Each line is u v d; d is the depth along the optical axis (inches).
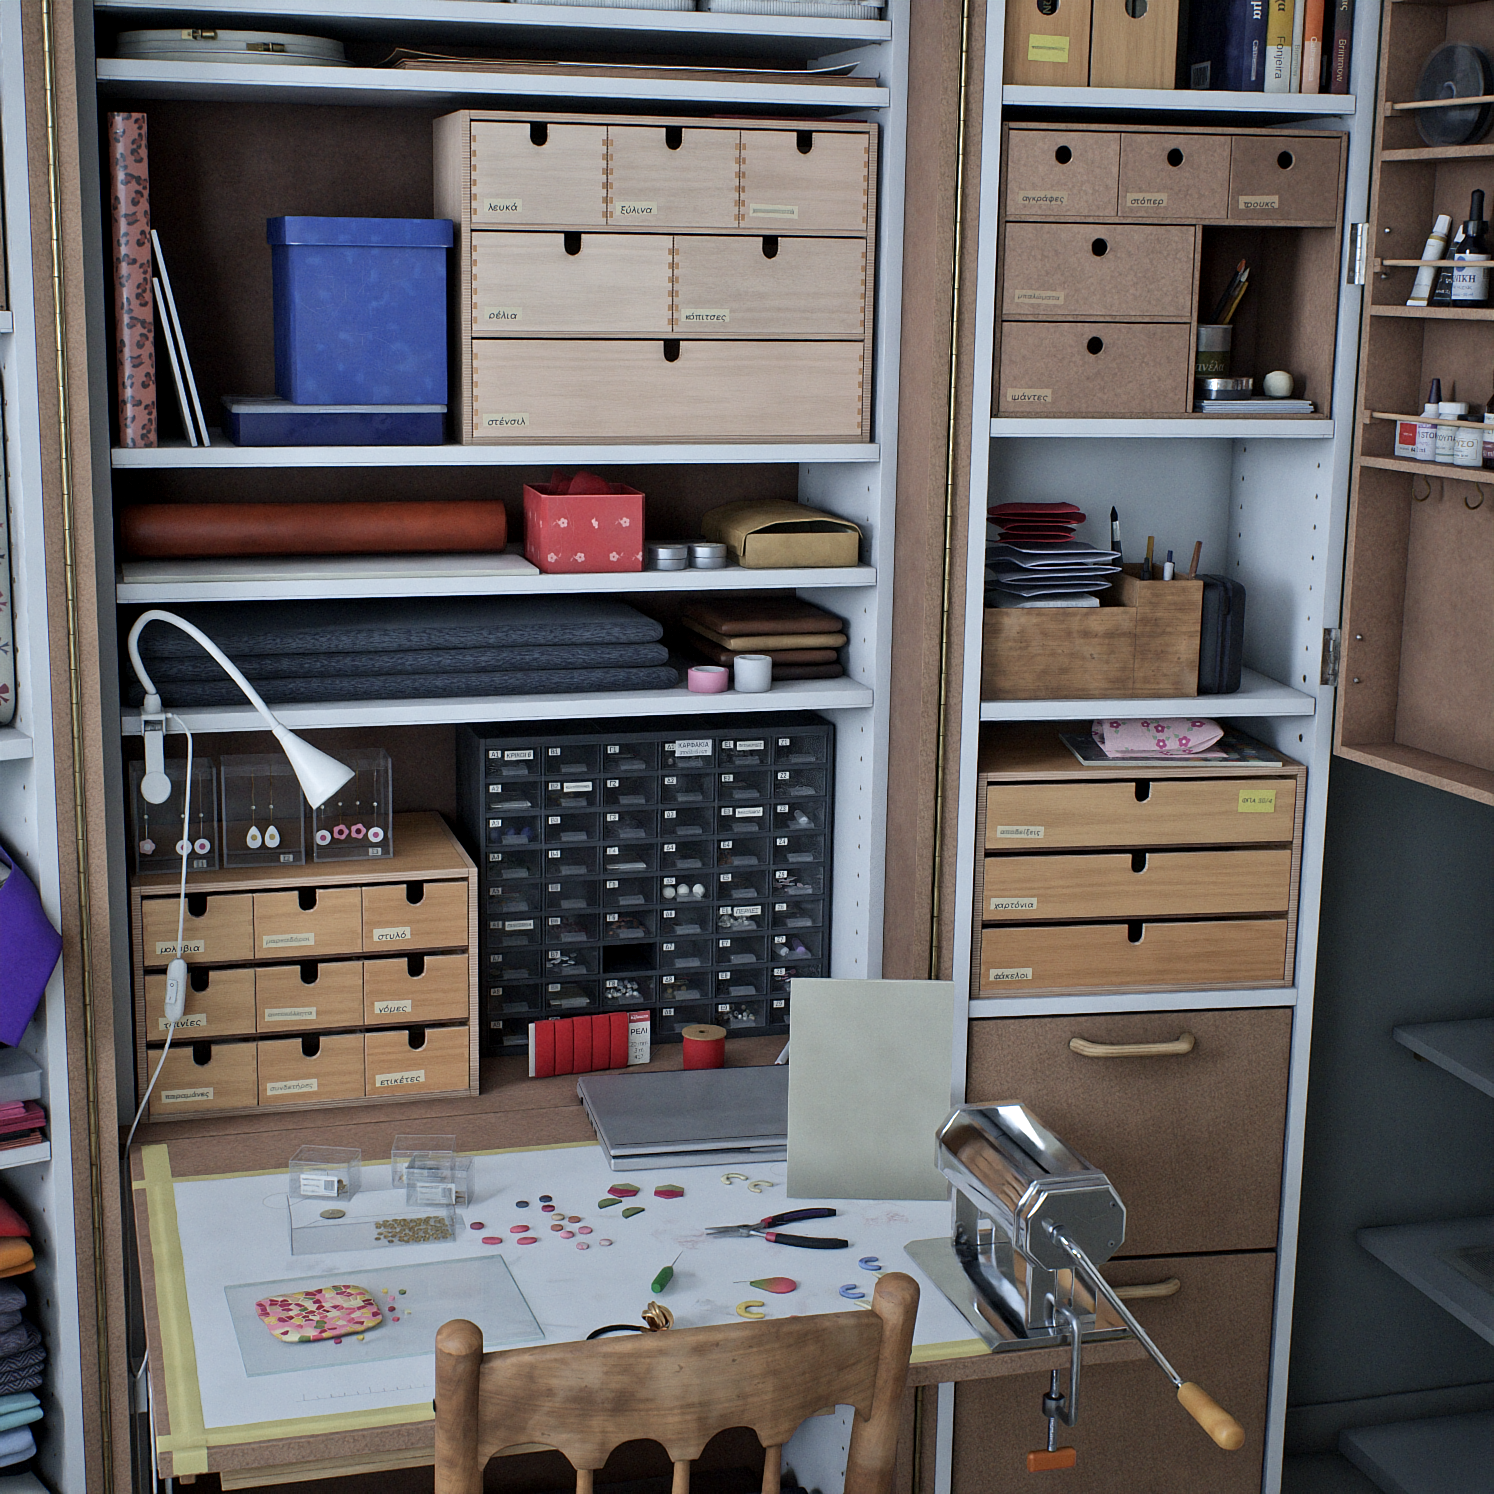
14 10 79.69
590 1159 89.34
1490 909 126.23
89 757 85.61
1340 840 122.80
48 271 81.84
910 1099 85.09
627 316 92.02
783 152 92.44
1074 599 96.51
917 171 92.16
